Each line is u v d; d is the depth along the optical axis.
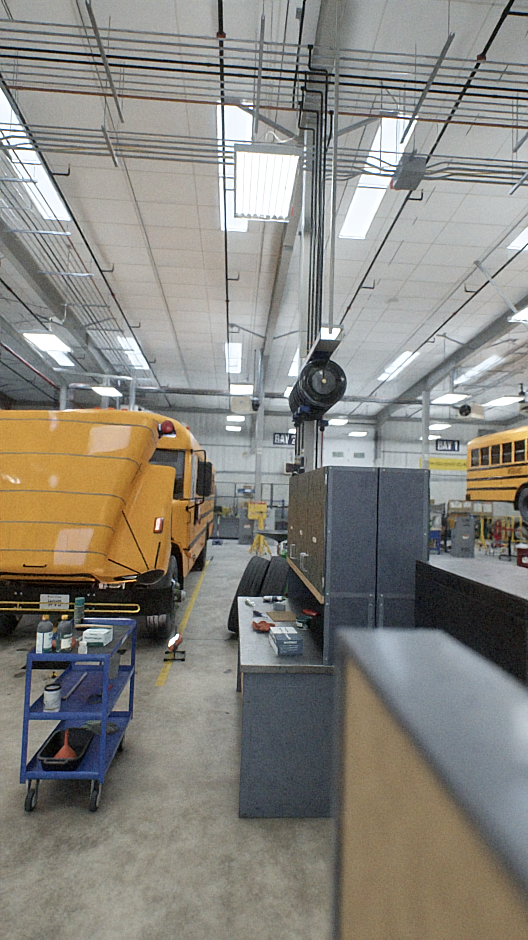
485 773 0.355
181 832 2.679
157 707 4.233
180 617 7.345
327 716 2.867
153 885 2.311
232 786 3.119
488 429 26.294
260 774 2.827
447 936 0.361
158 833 2.666
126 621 3.652
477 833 0.310
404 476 2.949
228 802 2.955
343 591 2.892
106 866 2.419
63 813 2.805
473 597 2.009
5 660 5.266
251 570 6.246
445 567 2.379
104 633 3.141
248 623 3.761
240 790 2.819
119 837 2.625
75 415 5.080
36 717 2.820
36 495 4.831
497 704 0.478
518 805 0.318
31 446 4.952
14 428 5.015
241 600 4.580
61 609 5.225
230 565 12.989
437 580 2.364
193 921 2.123
